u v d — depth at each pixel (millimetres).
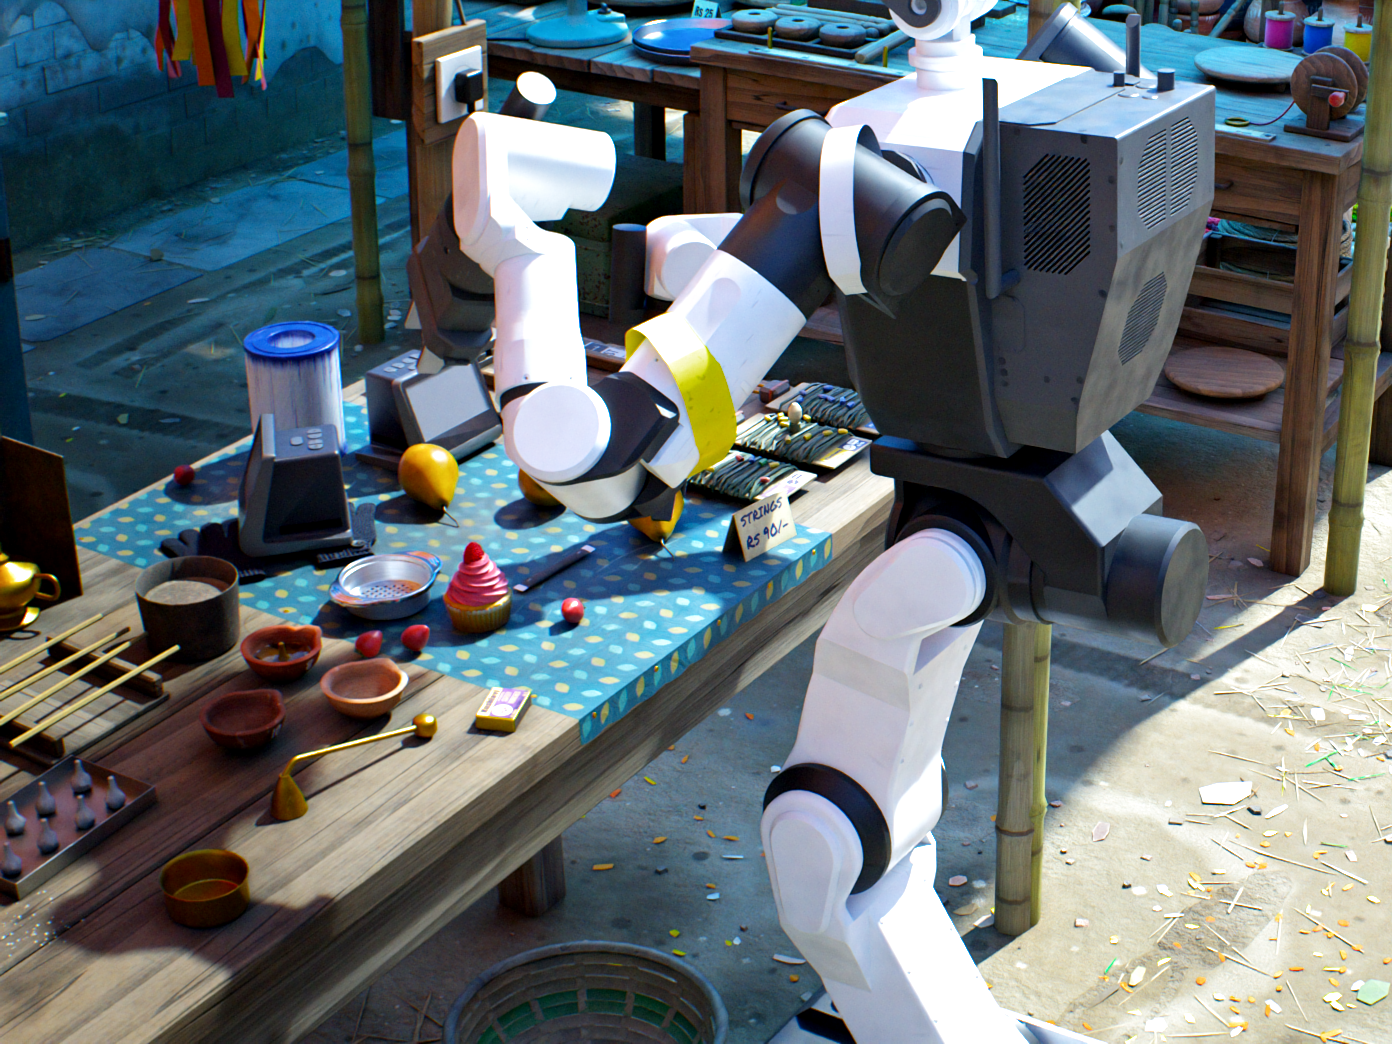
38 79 5242
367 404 2431
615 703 2031
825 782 2192
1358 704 3755
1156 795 3457
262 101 6025
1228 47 4321
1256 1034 2933
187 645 1994
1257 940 3127
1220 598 4066
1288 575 4171
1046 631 2940
